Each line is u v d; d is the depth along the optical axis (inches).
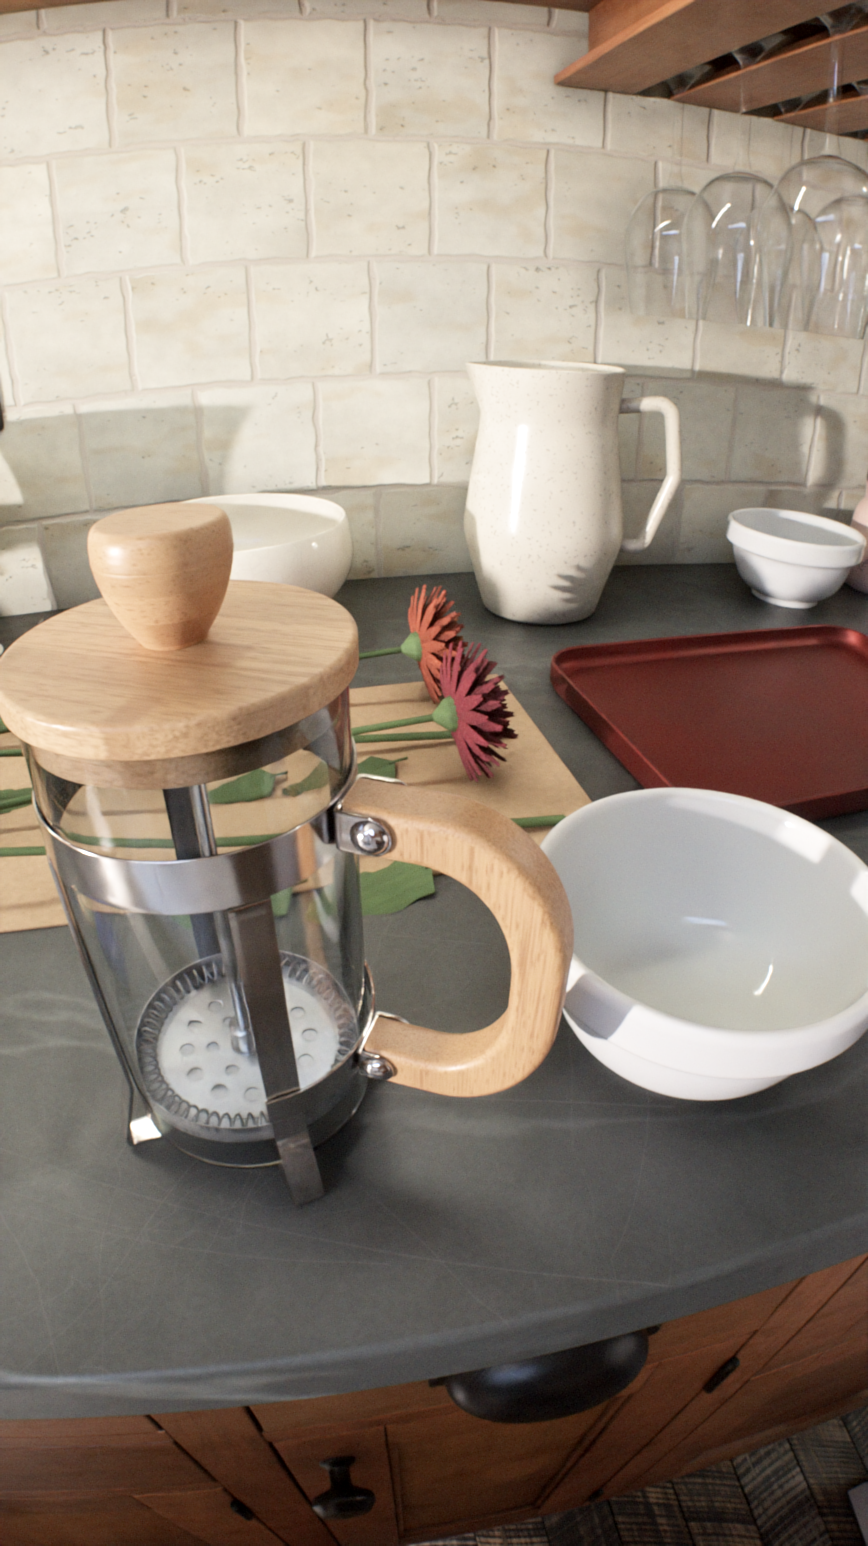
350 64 19.57
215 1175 9.69
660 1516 28.83
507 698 20.73
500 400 21.69
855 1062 10.82
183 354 23.68
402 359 25.02
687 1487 29.87
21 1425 10.56
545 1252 8.74
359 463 26.71
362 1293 8.36
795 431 28.49
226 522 6.57
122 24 17.73
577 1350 10.85
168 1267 8.56
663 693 20.58
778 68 16.51
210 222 21.58
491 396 21.91
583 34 19.80
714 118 21.70
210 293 22.79
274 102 19.88
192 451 25.44
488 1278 8.49
